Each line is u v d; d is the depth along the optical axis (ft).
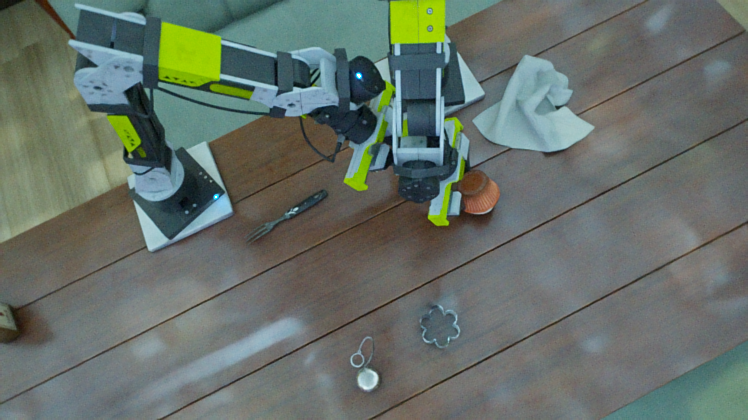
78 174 6.640
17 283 3.424
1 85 7.335
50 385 3.151
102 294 3.321
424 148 2.483
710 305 2.852
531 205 3.179
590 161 3.233
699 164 3.140
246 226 3.366
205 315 3.187
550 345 2.880
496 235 3.140
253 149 3.565
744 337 2.774
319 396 2.936
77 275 3.391
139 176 2.958
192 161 3.473
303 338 3.063
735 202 3.033
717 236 2.979
